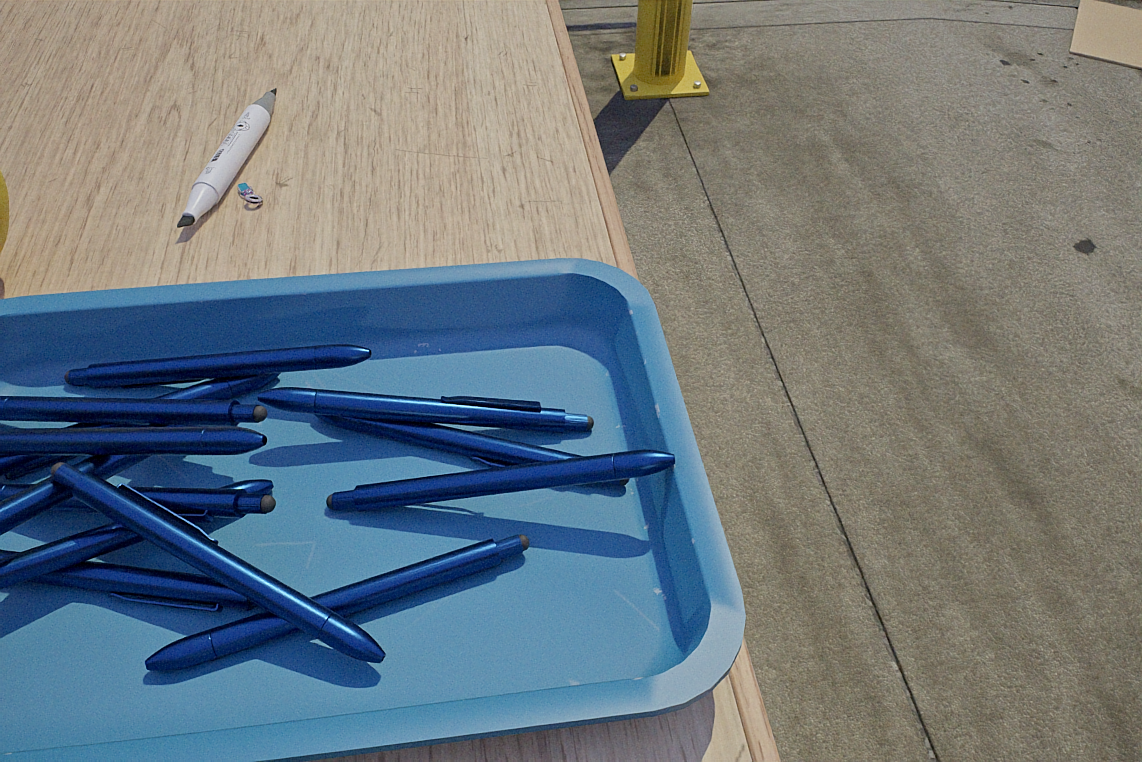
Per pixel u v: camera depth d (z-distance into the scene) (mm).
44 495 349
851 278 1647
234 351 447
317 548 378
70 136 584
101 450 365
